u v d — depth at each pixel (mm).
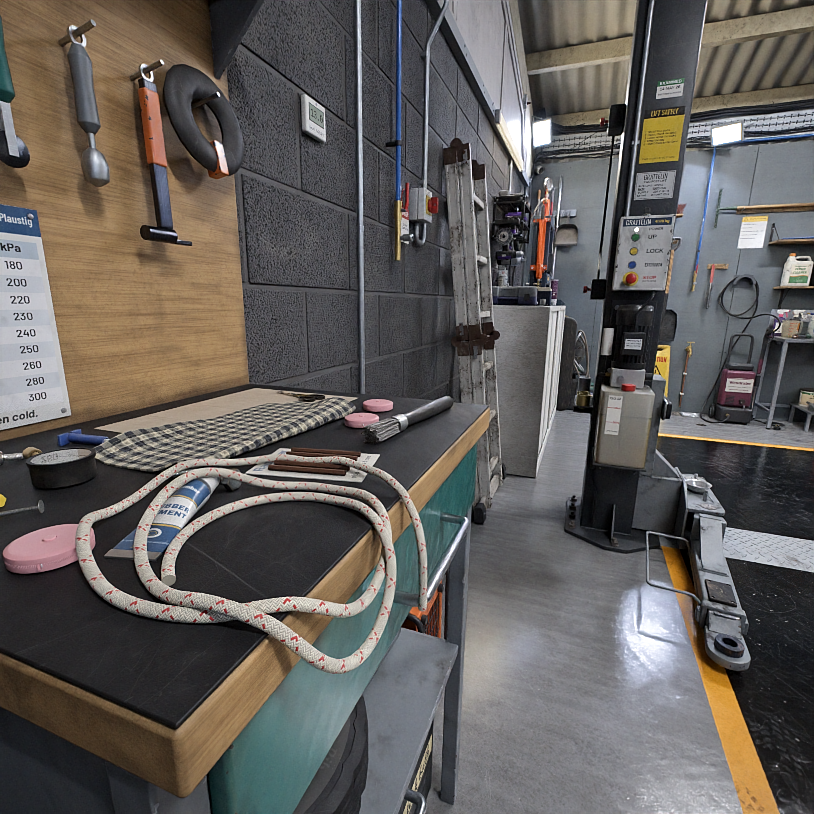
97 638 241
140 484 442
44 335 601
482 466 2375
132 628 249
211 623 254
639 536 2146
